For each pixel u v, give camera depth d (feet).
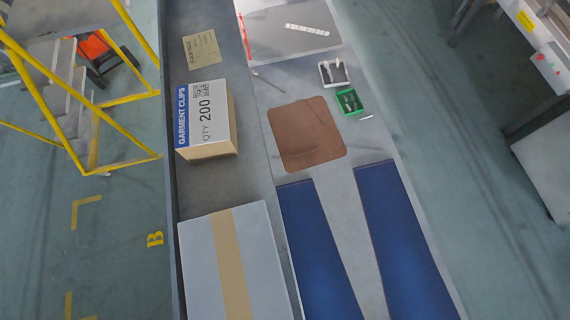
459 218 5.977
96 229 6.179
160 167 6.723
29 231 6.215
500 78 7.388
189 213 2.096
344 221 3.477
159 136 7.067
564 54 4.880
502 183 6.246
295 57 4.553
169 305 5.518
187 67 2.661
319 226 3.451
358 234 3.408
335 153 3.840
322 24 4.826
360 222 3.464
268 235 1.873
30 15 3.312
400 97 7.259
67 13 3.289
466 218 5.971
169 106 2.435
